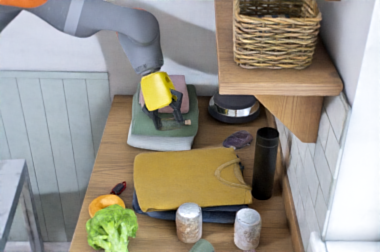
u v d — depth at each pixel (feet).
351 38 3.182
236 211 4.982
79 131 7.187
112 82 6.775
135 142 5.743
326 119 3.592
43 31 6.401
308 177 4.134
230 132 6.121
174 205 4.725
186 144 5.697
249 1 3.922
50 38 6.450
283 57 3.386
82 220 4.862
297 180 4.584
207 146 5.878
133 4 6.191
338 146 3.285
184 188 4.963
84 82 6.761
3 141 7.299
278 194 5.196
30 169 7.566
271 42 3.314
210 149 5.488
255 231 4.453
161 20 6.295
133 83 6.778
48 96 6.886
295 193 4.663
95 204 4.871
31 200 6.132
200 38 6.416
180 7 6.202
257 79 3.315
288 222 4.810
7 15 4.980
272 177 4.990
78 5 4.916
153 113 5.340
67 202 7.910
